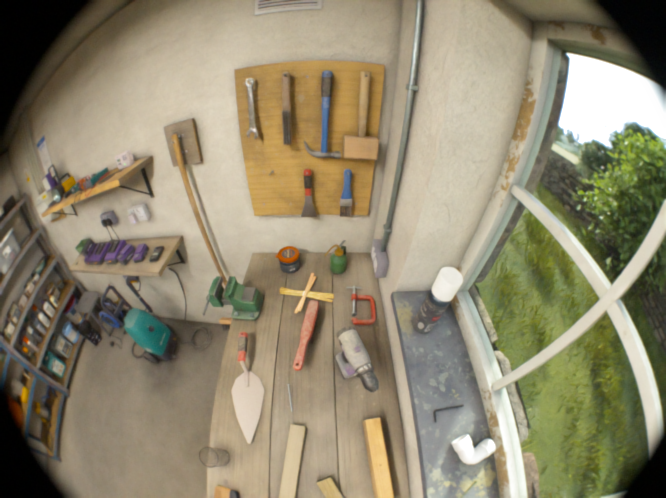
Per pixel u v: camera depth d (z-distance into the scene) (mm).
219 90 595
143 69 415
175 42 388
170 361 1419
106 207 834
